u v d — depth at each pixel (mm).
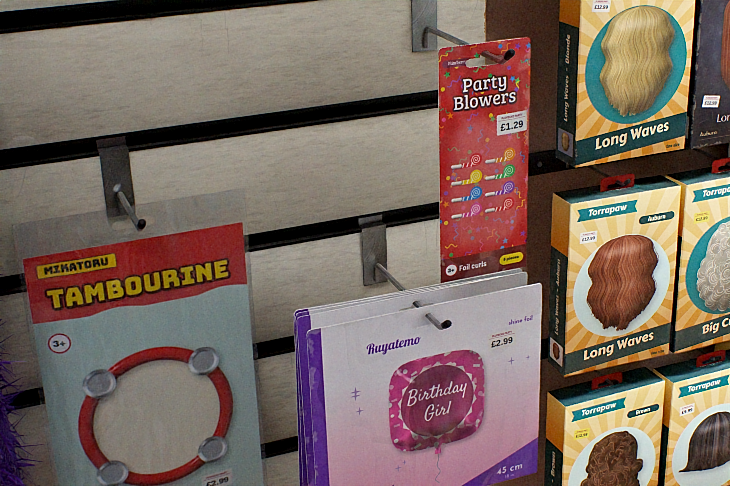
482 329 914
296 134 923
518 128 867
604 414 1647
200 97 883
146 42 853
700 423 1714
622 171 1708
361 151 950
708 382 1692
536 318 930
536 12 1563
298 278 969
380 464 922
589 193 1536
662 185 1555
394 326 883
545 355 1773
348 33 909
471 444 949
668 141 1519
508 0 1541
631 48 1445
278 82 902
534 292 921
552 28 1580
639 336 1619
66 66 838
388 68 932
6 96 830
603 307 1578
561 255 1547
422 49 935
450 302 894
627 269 1569
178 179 900
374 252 985
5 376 814
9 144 843
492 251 897
